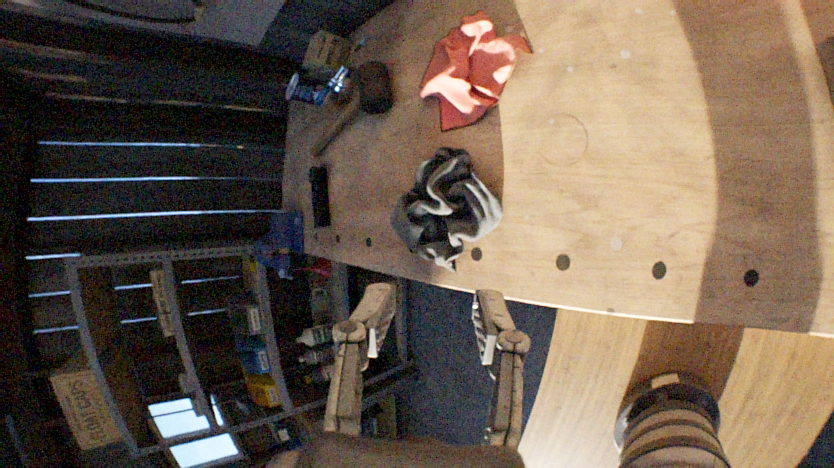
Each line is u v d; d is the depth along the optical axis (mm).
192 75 654
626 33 177
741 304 118
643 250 207
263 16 403
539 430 437
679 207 174
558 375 424
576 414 385
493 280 339
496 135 324
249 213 1348
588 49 218
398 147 450
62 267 480
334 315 1362
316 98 620
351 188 553
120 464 508
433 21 376
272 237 706
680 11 121
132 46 328
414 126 422
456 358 1459
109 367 483
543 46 258
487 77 311
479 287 354
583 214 255
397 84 446
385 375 1522
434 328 1568
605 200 236
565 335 420
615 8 176
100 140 596
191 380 693
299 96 586
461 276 374
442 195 351
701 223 156
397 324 1648
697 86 135
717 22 97
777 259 91
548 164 280
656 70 166
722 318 133
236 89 886
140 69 469
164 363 887
